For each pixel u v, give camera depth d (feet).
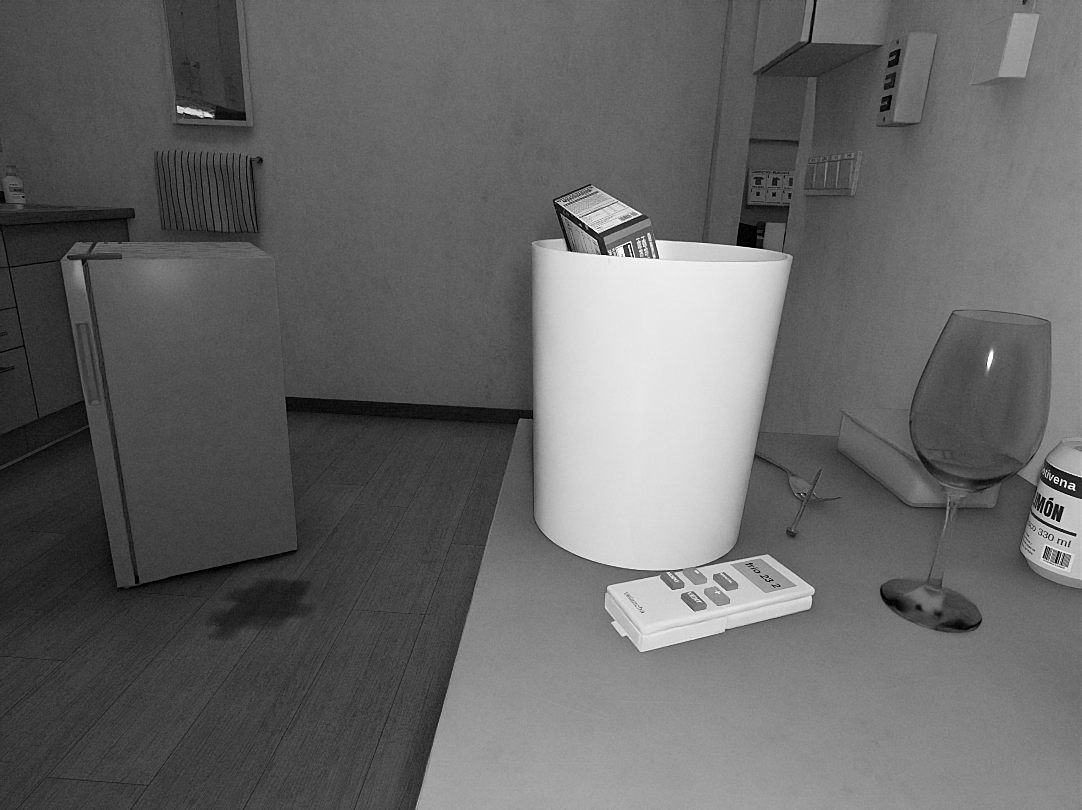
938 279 3.248
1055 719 1.353
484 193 9.344
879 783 1.187
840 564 1.899
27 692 4.627
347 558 6.433
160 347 5.392
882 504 2.288
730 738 1.272
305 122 9.197
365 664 5.028
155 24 8.934
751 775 1.193
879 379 3.810
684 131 8.962
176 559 5.920
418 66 8.907
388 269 9.736
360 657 5.100
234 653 5.088
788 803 1.140
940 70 3.334
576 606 1.658
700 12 8.534
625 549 1.809
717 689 1.398
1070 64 2.441
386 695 4.732
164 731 4.350
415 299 9.845
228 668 4.930
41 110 9.345
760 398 1.800
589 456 1.765
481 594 1.691
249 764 4.131
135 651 5.066
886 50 3.947
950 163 3.198
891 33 3.894
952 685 1.437
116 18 8.939
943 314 3.188
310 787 3.991
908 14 3.699
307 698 4.676
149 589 5.829
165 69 9.095
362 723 4.479
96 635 5.224
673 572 1.677
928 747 1.270
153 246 6.113
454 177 9.303
